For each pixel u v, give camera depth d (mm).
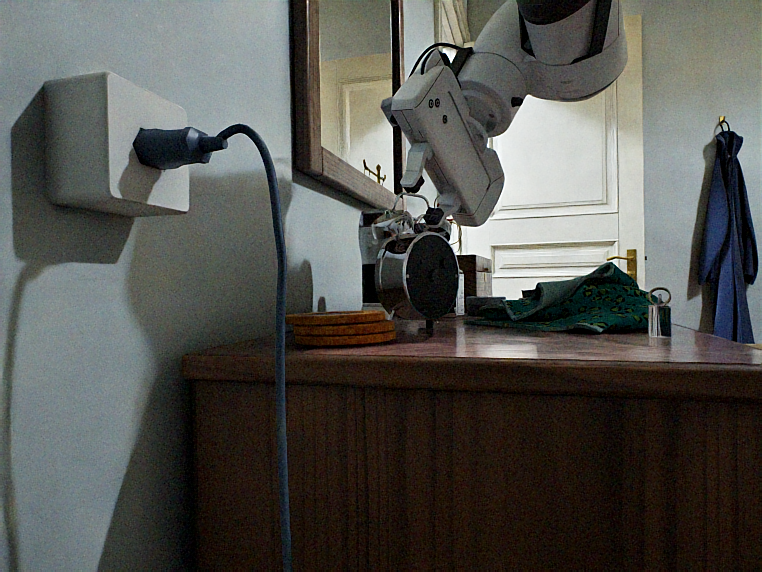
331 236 858
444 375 383
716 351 395
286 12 707
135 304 427
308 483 432
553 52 547
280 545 440
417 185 537
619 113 2525
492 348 437
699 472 350
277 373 350
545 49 550
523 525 383
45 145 349
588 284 667
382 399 412
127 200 352
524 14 534
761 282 2581
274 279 663
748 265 2476
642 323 564
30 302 337
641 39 2490
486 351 419
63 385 360
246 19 605
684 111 2667
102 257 395
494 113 582
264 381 427
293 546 436
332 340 462
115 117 342
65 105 344
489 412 389
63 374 360
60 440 357
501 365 372
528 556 382
